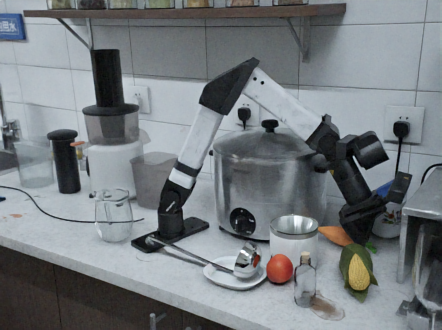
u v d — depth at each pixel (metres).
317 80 1.341
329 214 1.342
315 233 1.037
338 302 0.956
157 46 1.603
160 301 1.090
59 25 1.817
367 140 1.068
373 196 1.084
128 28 1.647
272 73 1.407
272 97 1.070
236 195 1.173
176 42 1.558
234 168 1.154
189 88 1.580
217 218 1.261
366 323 0.895
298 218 1.108
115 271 1.091
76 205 1.459
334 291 0.992
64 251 1.189
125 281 1.073
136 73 1.683
